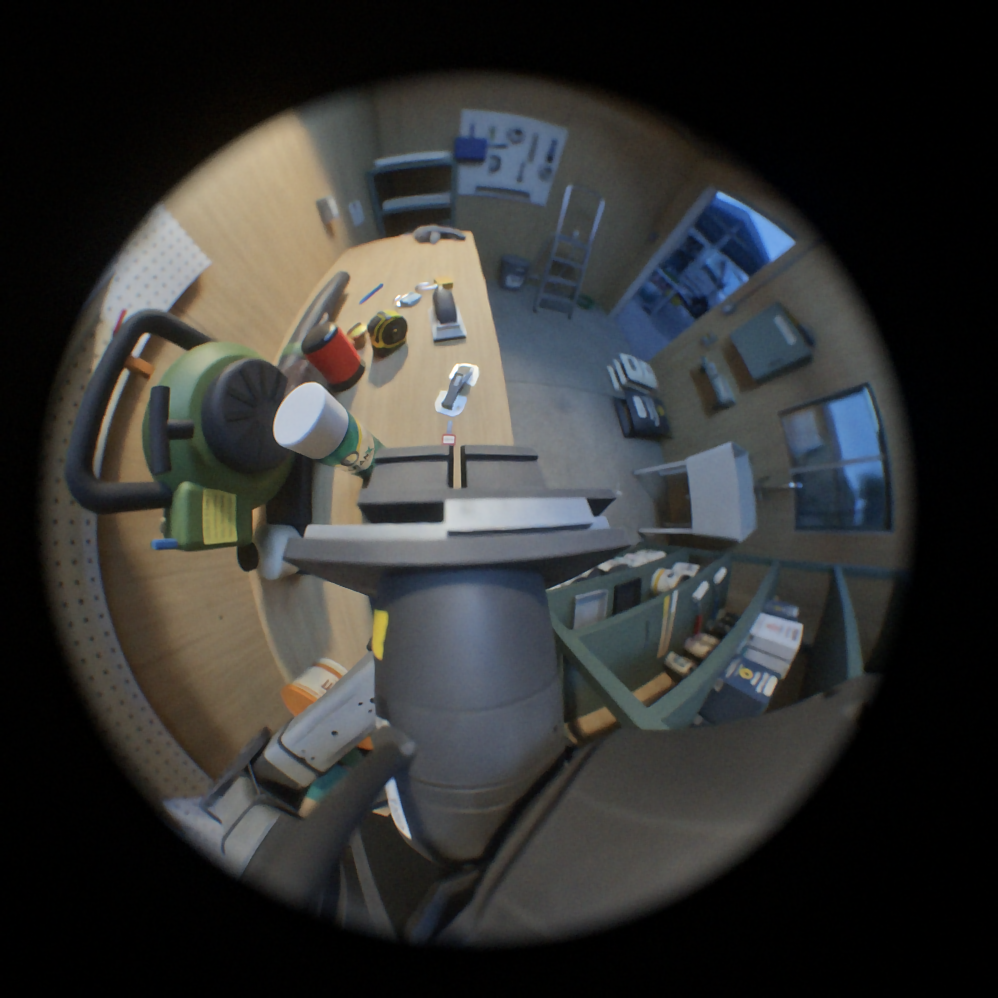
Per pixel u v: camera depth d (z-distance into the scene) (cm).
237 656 15.0
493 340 31.6
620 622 41.9
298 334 19.6
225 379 6.7
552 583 8.2
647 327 152.6
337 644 26.7
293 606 26.2
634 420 114.3
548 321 133.5
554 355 131.0
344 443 15.0
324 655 26.2
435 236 29.6
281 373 14.1
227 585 18.8
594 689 24.7
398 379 29.8
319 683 19.5
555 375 129.7
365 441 18.4
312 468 27.9
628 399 114.6
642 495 131.9
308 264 19.5
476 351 31.2
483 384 30.9
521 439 124.5
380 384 29.5
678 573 64.5
